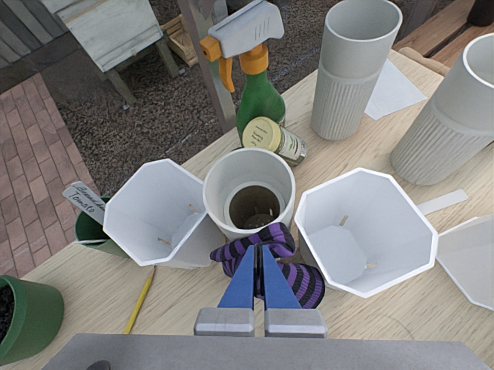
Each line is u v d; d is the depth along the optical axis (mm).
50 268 404
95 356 72
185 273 367
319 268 231
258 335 319
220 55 244
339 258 341
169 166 288
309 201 255
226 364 68
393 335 298
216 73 372
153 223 341
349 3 300
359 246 343
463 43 595
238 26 235
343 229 356
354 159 402
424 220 212
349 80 311
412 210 219
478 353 279
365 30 324
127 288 371
